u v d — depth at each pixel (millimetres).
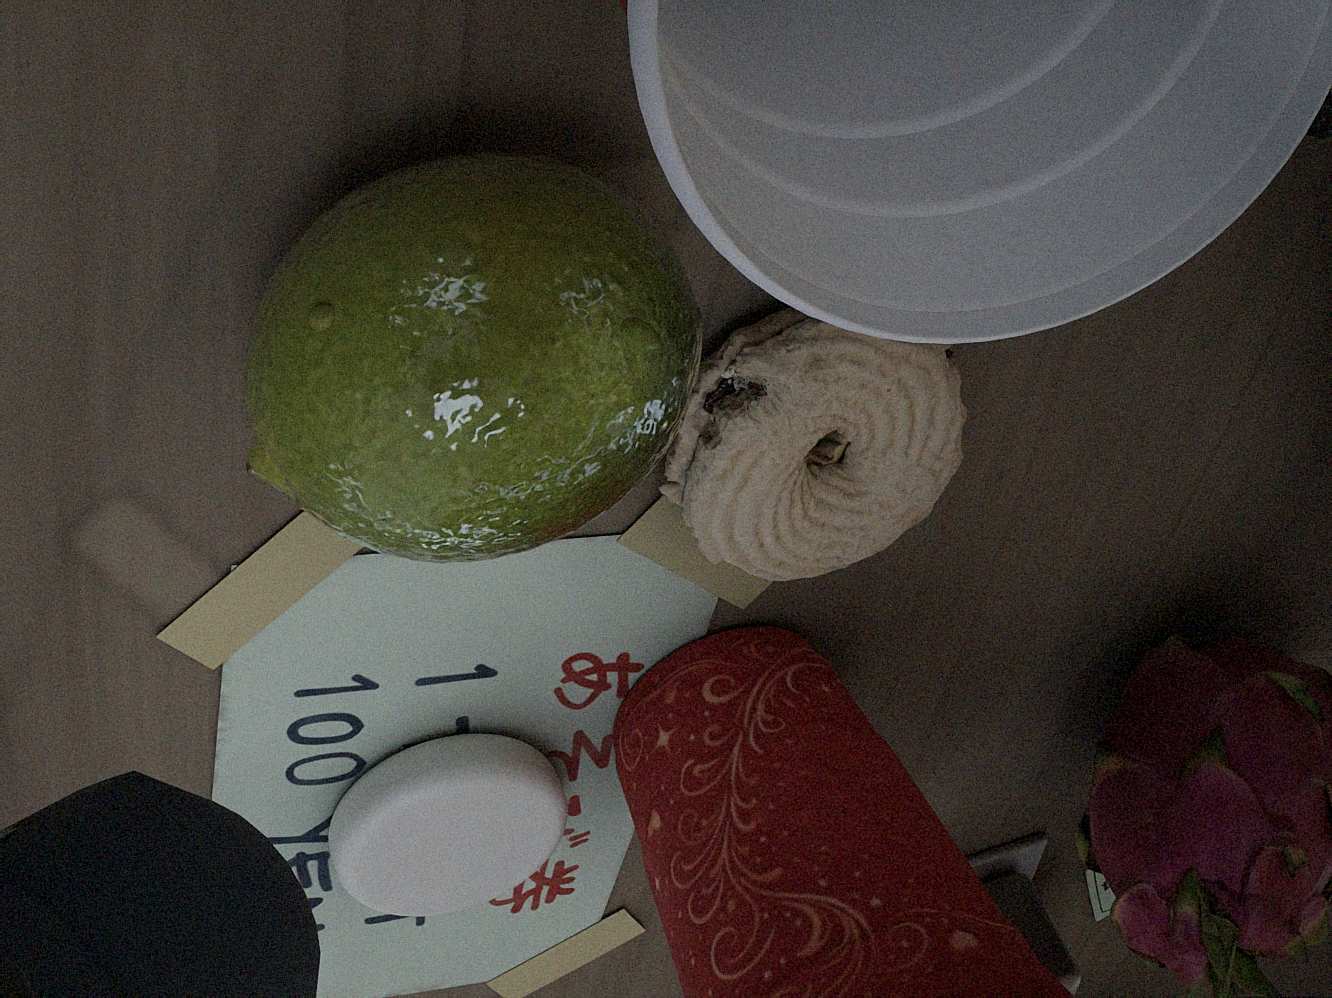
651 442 230
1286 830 329
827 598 351
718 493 296
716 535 303
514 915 404
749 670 336
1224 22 146
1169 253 151
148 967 70
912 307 151
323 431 223
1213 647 380
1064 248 155
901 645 370
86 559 290
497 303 213
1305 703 345
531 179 223
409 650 327
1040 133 161
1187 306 316
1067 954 431
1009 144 162
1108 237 154
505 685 342
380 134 246
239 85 234
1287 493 372
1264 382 340
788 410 284
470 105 246
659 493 315
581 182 226
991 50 167
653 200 267
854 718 332
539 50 242
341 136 245
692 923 314
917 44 172
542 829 358
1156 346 322
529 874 369
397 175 230
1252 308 322
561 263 216
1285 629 417
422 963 408
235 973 73
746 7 179
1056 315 152
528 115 250
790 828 306
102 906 70
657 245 228
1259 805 333
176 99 233
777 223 147
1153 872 346
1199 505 365
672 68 141
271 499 292
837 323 146
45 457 273
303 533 298
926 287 153
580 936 418
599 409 220
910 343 282
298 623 314
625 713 353
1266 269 314
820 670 342
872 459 301
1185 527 369
